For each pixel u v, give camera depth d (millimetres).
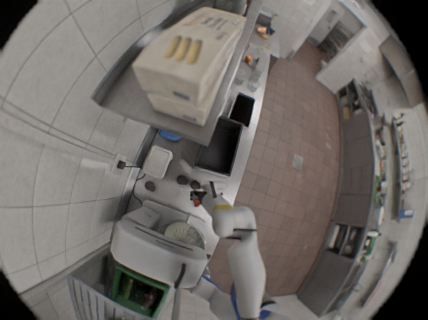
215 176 824
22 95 74
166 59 183
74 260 301
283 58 2258
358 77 1384
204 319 888
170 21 382
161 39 193
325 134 2006
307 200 1768
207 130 318
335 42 2053
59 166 237
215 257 1552
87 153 329
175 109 279
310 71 2299
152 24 325
